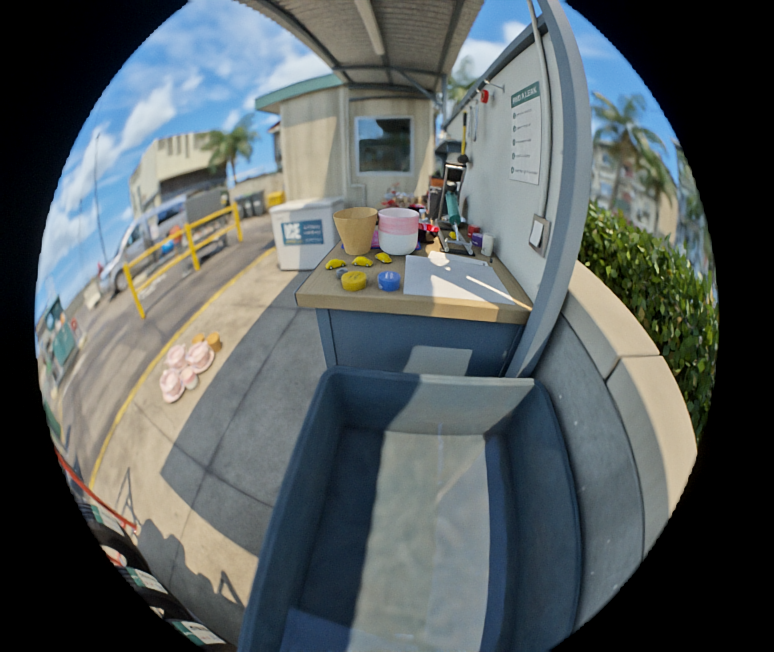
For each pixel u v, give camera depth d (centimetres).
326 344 64.1
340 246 80.4
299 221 249.3
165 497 59.5
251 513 73.7
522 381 42.1
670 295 17.6
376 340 60.8
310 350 169.9
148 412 102.0
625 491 8.9
